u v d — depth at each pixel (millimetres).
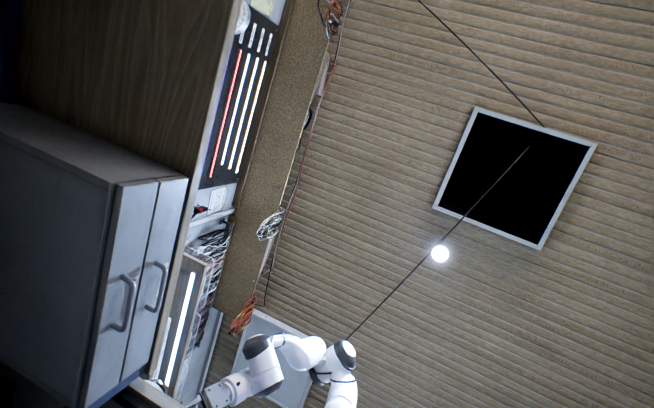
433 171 2082
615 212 1819
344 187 2278
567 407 2038
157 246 747
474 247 2069
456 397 2245
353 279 2349
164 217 733
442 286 2163
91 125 838
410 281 2225
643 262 1816
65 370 711
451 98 1997
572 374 2000
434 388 2279
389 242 2232
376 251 2268
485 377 2165
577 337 1963
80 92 834
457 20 1926
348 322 2407
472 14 1901
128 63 776
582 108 1799
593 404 1989
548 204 1862
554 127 1852
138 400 908
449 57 1966
